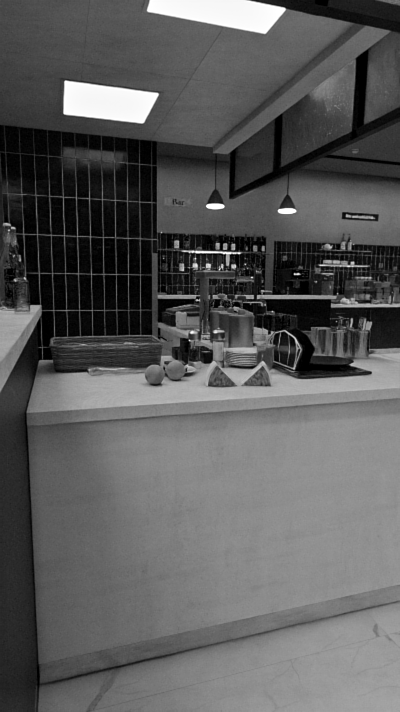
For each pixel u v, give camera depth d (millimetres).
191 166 7432
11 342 826
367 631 1671
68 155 3621
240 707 1366
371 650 1585
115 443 1358
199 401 1395
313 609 1710
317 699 1395
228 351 1944
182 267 7473
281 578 1609
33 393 1459
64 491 1334
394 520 1724
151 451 1395
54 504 1331
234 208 7750
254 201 7837
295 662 1531
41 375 1736
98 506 1371
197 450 1440
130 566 1431
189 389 1540
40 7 1955
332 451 1593
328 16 1277
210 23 2049
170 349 3689
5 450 815
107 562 1406
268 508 1550
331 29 2096
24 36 2190
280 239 8083
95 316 3868
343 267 8536
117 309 3914
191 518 1469
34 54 2364
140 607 1463
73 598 1391
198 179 7497
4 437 807
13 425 957
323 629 1678
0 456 750
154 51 2317
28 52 2344
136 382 1637
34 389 1512
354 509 1660
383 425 1642
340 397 1545
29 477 1299
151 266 3946
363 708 1368
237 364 1918
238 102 2960
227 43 2230
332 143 2533
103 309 3879
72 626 1403
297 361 1755
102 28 2112
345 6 1248
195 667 1506
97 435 1338
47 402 1354
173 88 2758
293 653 1568
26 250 3633
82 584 1393
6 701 723
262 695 1407
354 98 2335
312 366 1896
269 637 1637
